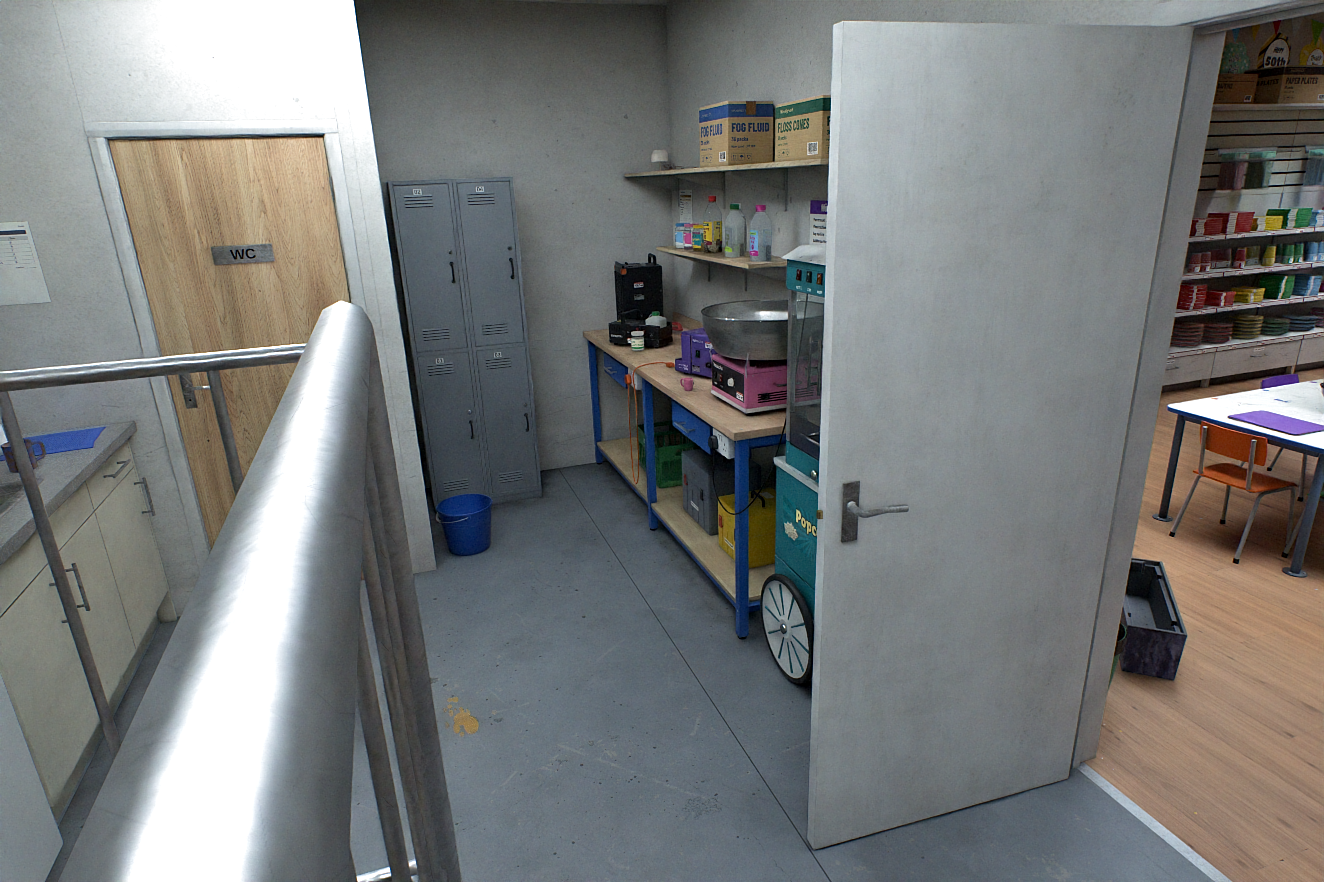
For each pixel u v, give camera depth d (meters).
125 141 2.871
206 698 0.078
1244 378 6.420
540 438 4.945
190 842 0.062
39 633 2.224
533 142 4.405
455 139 4.268
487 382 4.269
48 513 2.296
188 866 0.059
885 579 1.884
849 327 1.647
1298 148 6.325
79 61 2.750
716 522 3.615
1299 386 4.057
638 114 4.550
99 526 2.741
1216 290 6.220
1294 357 6.463
